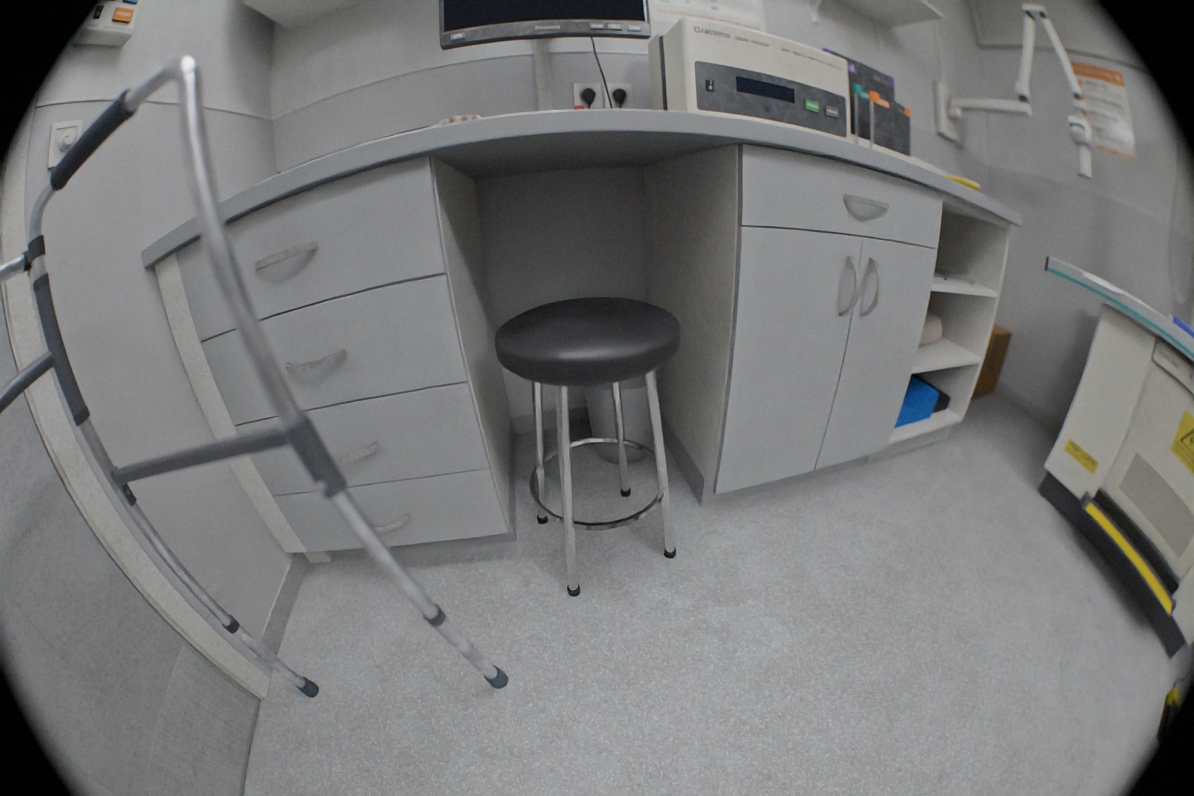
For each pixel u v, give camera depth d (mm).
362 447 671
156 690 234
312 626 693
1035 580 558
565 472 672
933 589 666
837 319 728
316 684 567
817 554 834
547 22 583
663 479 770
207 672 379
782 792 398
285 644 635
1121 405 420
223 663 425
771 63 620
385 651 668
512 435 1308
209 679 375
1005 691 376
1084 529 569
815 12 737
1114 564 400
